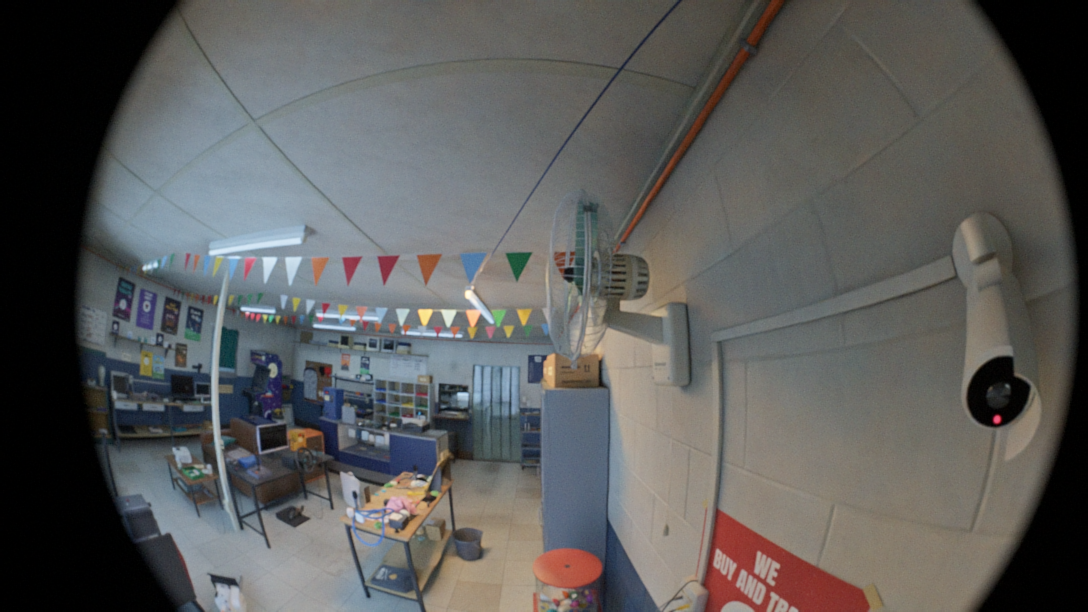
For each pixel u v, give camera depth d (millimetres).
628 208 1042
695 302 620
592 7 332
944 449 82
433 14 304
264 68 221
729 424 457
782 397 338
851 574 121
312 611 554
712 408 520
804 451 274
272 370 3603
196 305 1879
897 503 113
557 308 2838
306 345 4972
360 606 869
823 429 252
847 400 224
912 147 118
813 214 286
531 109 596
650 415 838
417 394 4954
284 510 1454
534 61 453
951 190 85
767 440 352
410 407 4855
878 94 135
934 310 121
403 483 2043
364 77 396
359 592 1011
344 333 5235
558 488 1197
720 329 518
